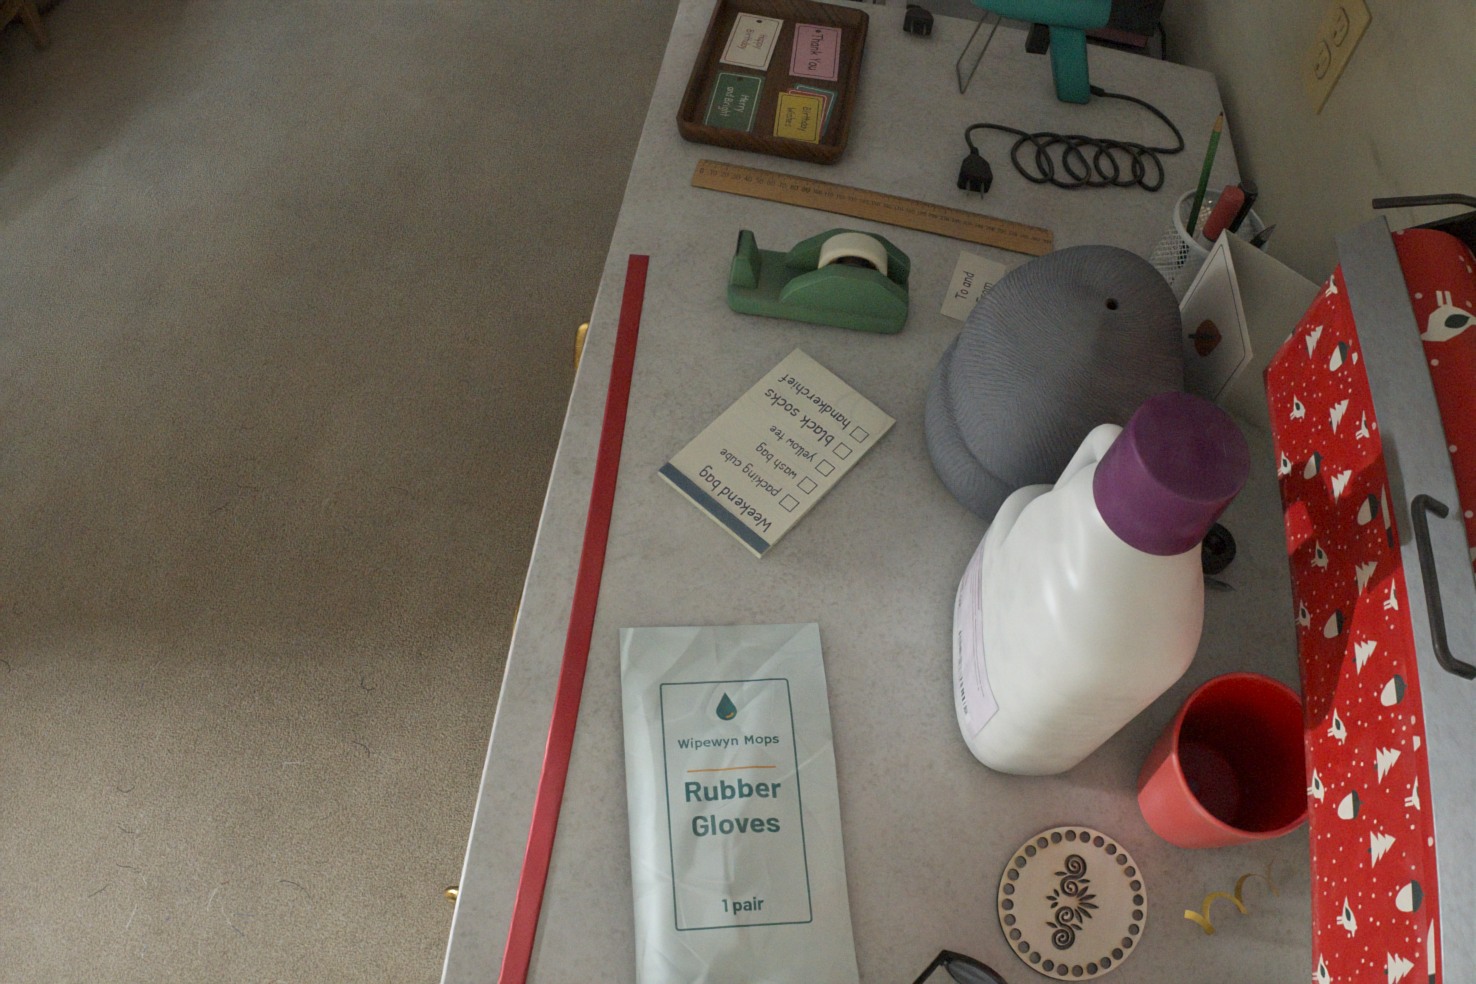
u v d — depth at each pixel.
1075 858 0.660
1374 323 0.523
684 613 0.730
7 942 1.346
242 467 1.770
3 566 1.641
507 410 1.859
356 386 1.864
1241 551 0.781
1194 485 0.472
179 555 1.682
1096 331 0.660
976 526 0.777
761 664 0.713
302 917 1.425
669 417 0.804
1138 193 0.960
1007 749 0.647
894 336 0.854
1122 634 0.526
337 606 1.663
